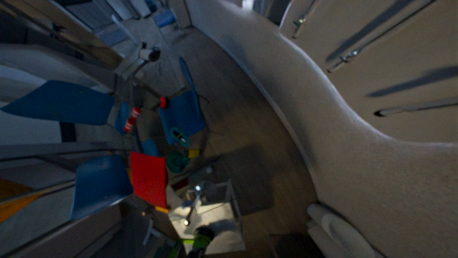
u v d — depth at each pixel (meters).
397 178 0.365
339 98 0.370
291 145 1.121
